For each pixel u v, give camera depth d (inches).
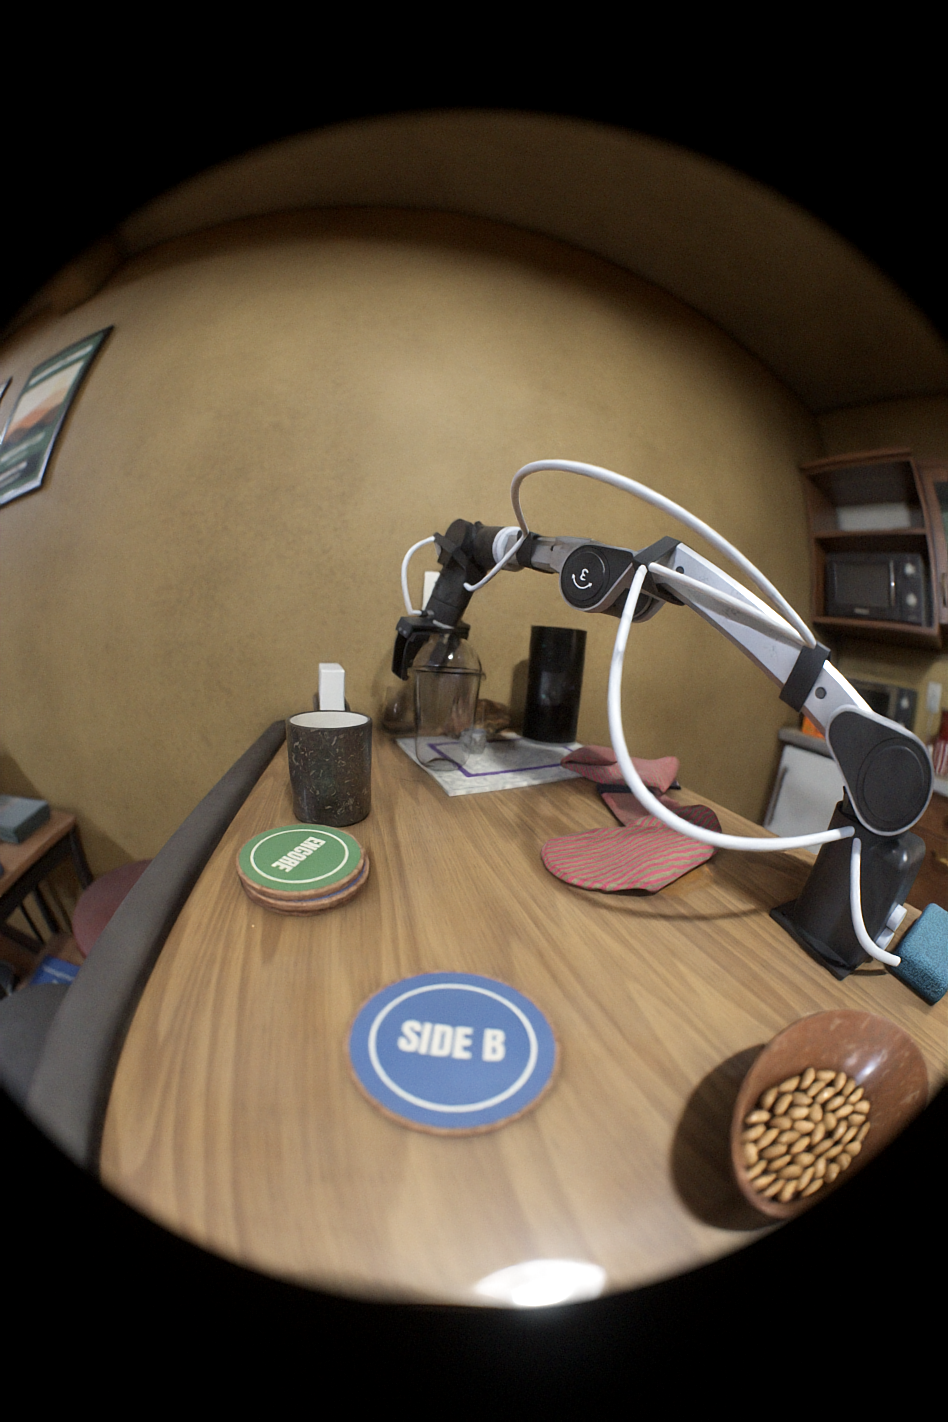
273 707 25.32
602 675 32.34
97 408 13.74
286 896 7.59
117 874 17.58
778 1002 4.47
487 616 28.50
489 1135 2.96
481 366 23.84
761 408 33.44
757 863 10.31
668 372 28.40
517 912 8.85
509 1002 5.69
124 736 21.80
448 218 16.49
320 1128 2.68
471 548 18.72
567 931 8.08
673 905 8.77
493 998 5.79
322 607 25.04
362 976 6.27
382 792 16.05
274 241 12.52
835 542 37.05
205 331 15.45
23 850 12.30
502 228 18.44
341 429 22.43
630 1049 4.47
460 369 23.49
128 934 4.78
